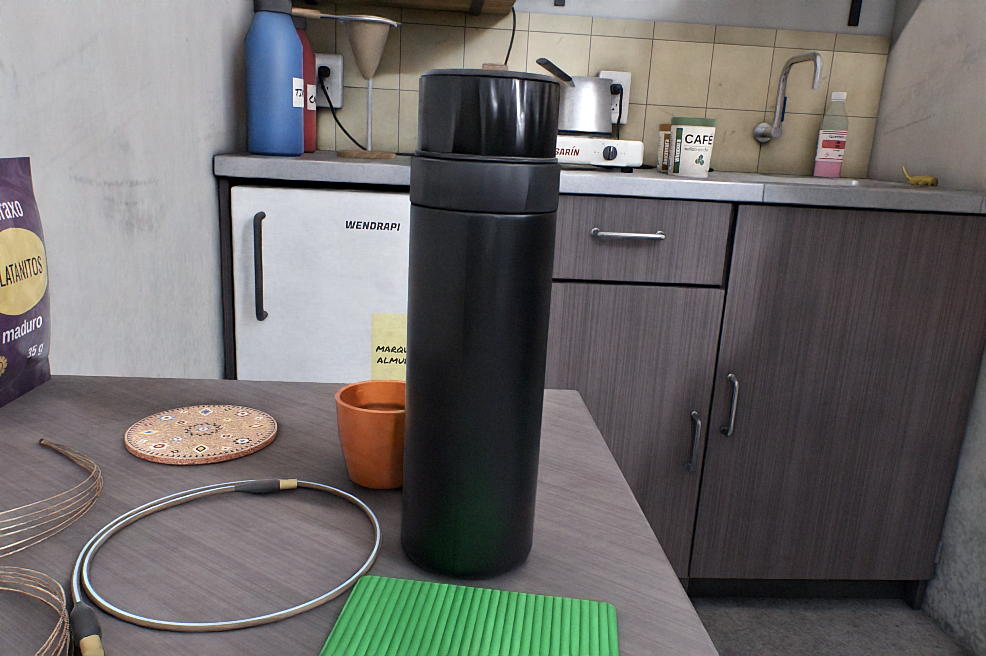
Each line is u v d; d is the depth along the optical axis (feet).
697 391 4.951
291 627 1.123
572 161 4.945
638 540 1.422
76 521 1.381
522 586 1.257
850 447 5.126
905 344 4.962
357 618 1.132
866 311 4.886
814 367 4.961
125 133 3.143
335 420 1.920
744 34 6.103
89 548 1.282
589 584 1.273
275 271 4.576
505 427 1.191
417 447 1.228
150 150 3.423
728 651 4.996
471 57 6.013
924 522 5.311
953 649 5.143
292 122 4.658
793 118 6.297
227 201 4.512
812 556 5.322
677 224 4.663
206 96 4.215
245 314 4.631
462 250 1.113
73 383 2.079
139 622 1.103
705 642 1.141
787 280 4.799
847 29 6.170
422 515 1.245
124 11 3.092
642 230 4.658
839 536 5.296
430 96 1.103
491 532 1.231
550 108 1.115
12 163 1.884
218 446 1.688
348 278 4.616
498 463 1.202
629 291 4.751
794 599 5.615
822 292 4.834
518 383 1.183
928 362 5.005
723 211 4.661
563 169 5.035
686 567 5.279
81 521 1.382
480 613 1.160
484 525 1.224
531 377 1.200
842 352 4.947
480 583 1.259
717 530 5.221
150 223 3.453
